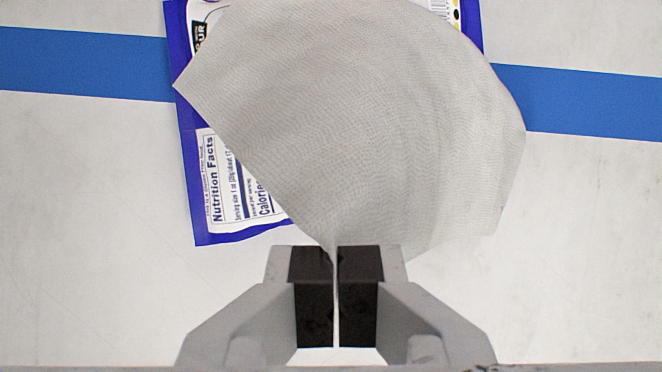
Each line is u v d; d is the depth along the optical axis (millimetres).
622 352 279
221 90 206
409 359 80
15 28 269
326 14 199
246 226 244
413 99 168
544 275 276
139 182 275
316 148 137
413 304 91
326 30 193
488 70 220
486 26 265
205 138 241
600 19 264
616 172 271
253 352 79
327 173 127
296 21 203
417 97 170
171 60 247
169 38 246
